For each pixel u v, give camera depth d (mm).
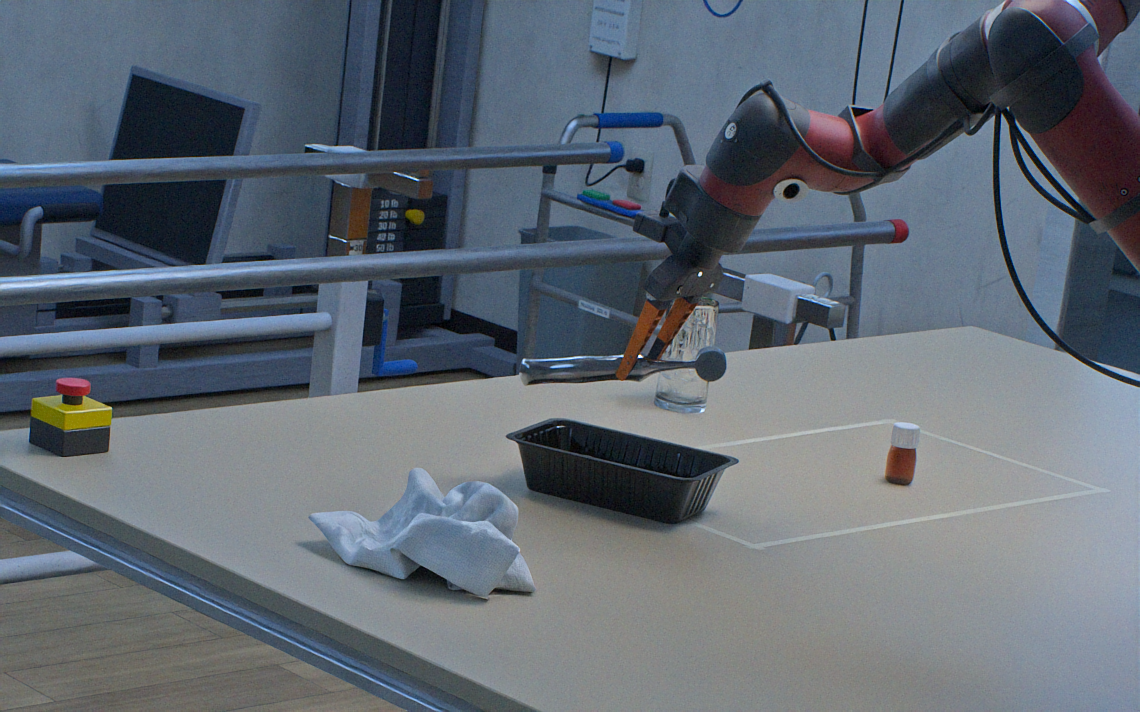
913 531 3814
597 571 3518
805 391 4463
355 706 5340
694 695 3145
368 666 3249
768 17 7053
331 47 8075
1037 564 3732
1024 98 3279
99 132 7687
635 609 3398
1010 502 3993
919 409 4429
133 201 7345
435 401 4185
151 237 7286
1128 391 4676
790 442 4172
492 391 4272
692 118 7258
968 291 6711
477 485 3475
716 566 3585
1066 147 3277
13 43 7460
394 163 5551
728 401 4358
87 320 7486
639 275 7359
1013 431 4361
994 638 3433
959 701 3214
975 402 4506
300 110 8066
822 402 4410
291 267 4565
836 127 3645
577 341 7314
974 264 6692
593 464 3746
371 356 7516
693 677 3199
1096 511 3994
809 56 6975
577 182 7561
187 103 7238
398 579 3412
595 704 3088
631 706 3093
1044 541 3832
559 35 7555
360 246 5778
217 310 7178
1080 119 3257
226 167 5317
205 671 5431
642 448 3852
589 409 4231
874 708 3165
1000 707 3210
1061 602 3591
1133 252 3296
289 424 3992
